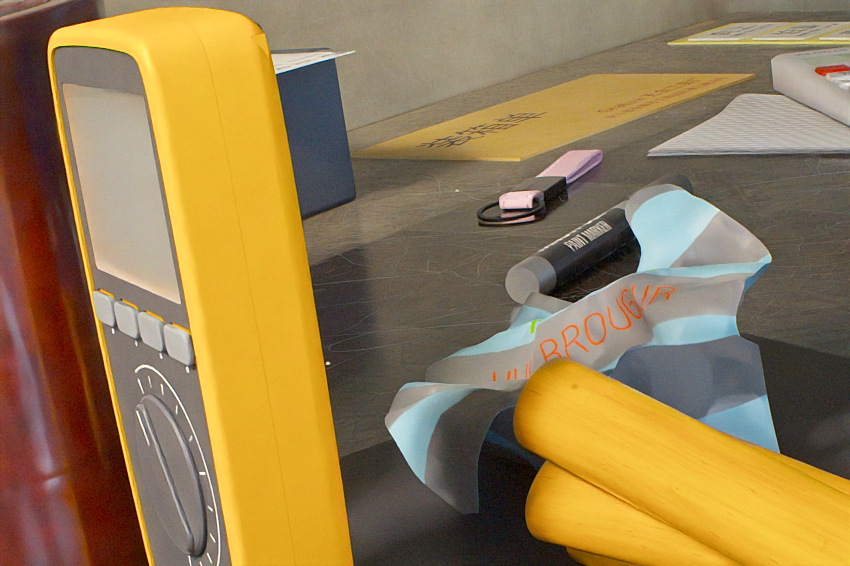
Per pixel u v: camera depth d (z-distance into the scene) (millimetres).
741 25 1281
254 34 334
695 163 857
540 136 969
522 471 497
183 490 372
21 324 418
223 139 333
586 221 774
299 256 346
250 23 335
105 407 434
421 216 829
